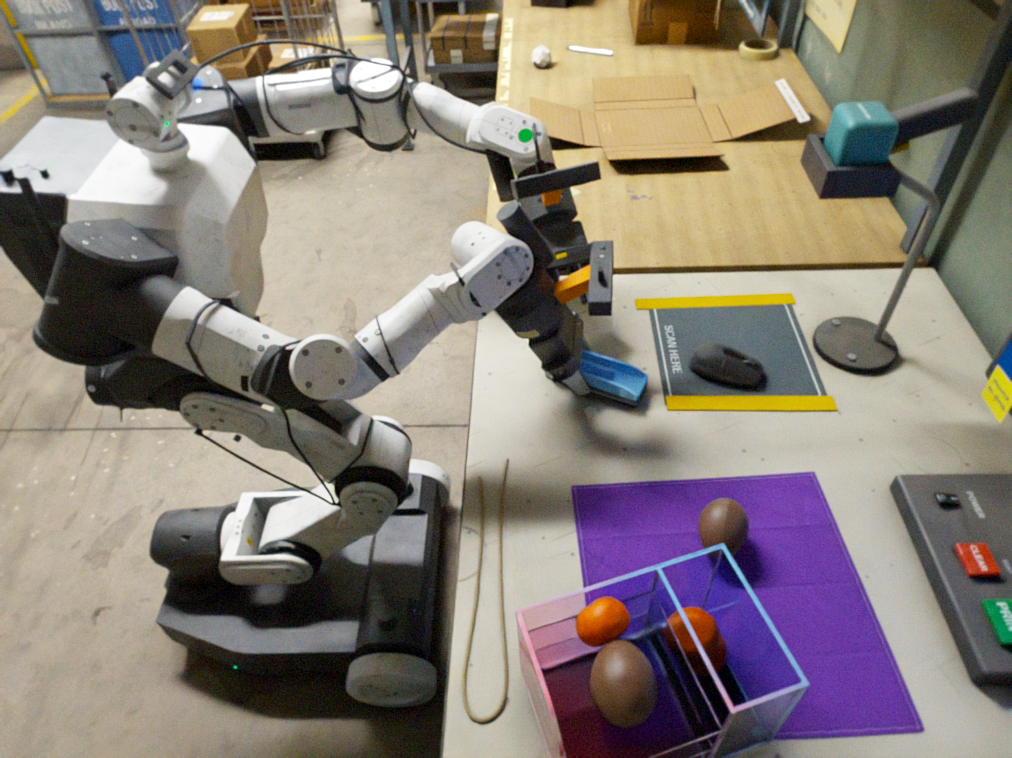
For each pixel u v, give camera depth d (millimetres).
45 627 1813
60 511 2064
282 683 1687
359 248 2922
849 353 1080
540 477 963
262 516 1710
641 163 1532
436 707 1632
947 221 1230
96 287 786
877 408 1021
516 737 734
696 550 874
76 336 810
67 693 1693
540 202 1065
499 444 1006
